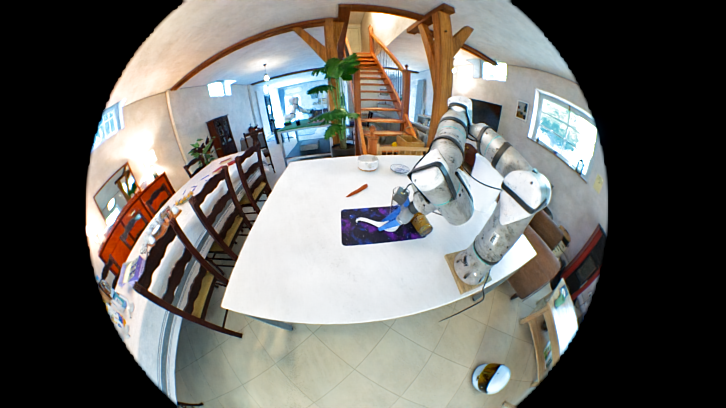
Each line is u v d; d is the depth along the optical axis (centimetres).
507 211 24.4
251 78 344.9
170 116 135.8
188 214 76.1
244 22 63.0
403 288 45.2
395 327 84.5
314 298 44.3
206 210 84.7
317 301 43.5
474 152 246.1
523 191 19.0
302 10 77.3
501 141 29.0
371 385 51.8
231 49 111.6
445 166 29.2
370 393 46.7
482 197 65.6
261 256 57.3
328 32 121.5
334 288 47.2
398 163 122.7
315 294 45.5
